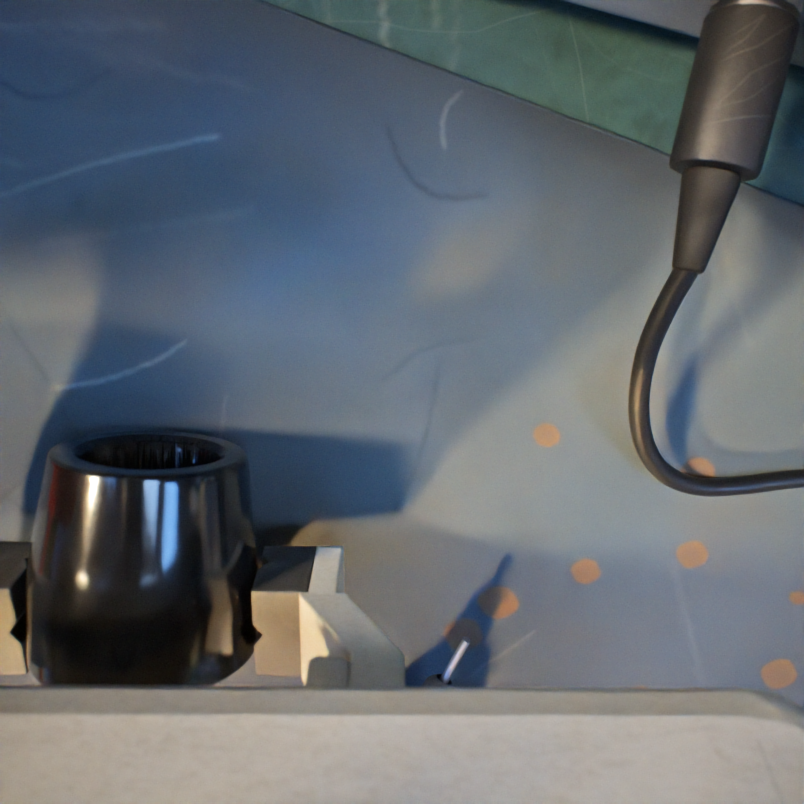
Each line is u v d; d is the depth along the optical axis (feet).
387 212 0.448
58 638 0.355
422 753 0.254
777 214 0.479
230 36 0.418
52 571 0.354
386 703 0.277
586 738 0.263
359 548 0.489
